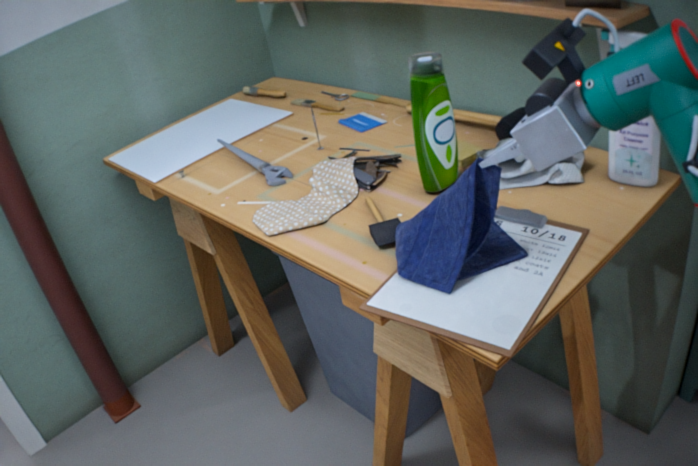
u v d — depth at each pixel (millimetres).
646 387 1354
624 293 1277
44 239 1527
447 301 835
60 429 1899
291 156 1321
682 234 1069
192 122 1640
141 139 1651
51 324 1748
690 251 1087
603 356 1430
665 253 1128
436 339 980
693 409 1435
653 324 1247
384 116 1399
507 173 1048
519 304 798
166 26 1602
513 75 1204
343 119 1409
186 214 1539
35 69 1423
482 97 1310
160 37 1606
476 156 1078
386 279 903
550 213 955
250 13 1745
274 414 1785
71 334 1694
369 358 1454
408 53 1407
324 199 1130
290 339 2027
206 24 1675
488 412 1617
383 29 1422
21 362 1726
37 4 1347
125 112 1640
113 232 1768
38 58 1415
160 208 1837
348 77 1632
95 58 1516
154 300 1951
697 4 783
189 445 1757
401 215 1038
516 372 1702
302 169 1258
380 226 993
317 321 1566
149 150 1544
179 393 1938
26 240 1498
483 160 803
